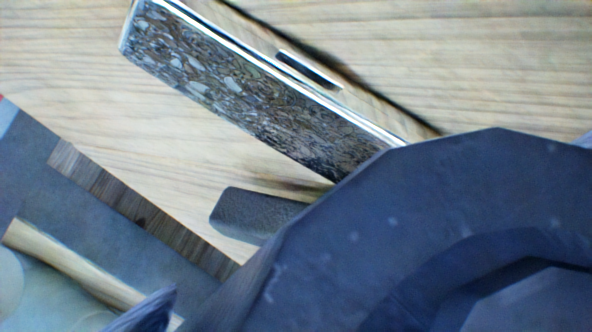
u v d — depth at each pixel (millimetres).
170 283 644
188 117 338
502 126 221
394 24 201
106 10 277
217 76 251
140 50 263
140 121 376
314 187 343
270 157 335
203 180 416
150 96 337
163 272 640
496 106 213
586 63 177
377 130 236
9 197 558
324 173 286
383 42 211
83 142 466
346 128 241
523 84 197
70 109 415
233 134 331
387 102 238
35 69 381
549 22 170
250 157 347
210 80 256
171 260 643
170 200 493
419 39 202
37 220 573
